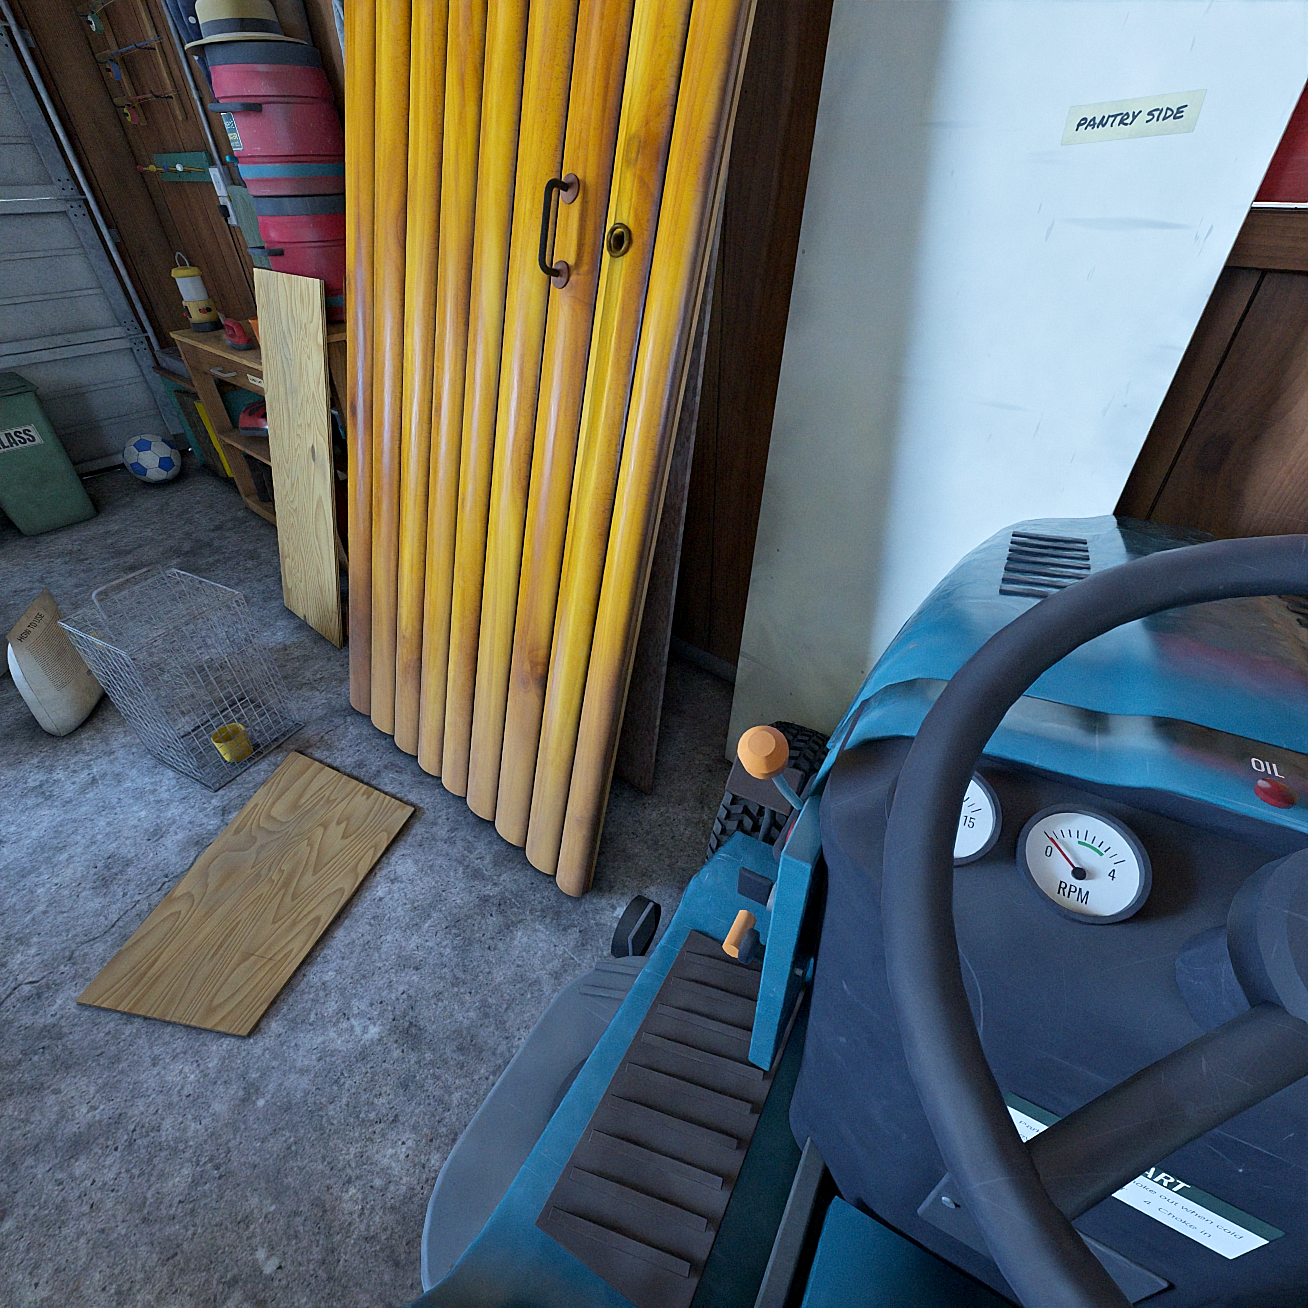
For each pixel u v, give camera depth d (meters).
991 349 0.907
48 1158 0.976
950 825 0.262
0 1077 1.065
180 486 3.029
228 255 2.701
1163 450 0.943
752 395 1.354
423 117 1.107
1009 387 0.909
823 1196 0.687
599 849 1.398
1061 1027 0.352
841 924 0.471
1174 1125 0.214
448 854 1.394
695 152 0.807
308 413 1.758
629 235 0.891
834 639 1.259
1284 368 0.823
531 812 1.332
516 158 1.014
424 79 1.086
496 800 1.425
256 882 1.337
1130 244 0.773
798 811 0.764
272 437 1.940
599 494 1.028
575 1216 0.670
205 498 2.914
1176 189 0.731
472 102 1.037
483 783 1.415
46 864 1.390
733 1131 0.728
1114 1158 0.209
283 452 1.916
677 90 0.821
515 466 1.141
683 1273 0.634
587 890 1.307
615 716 1.138
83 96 2.689
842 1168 0.629
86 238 2.814
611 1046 0.810
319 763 1.600
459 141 1.064
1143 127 0.730
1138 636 0.496
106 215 2.872
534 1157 0.727
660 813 1.473
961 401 0.956
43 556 2.501
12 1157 0.978
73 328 2.914
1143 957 0.338
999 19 0.775
